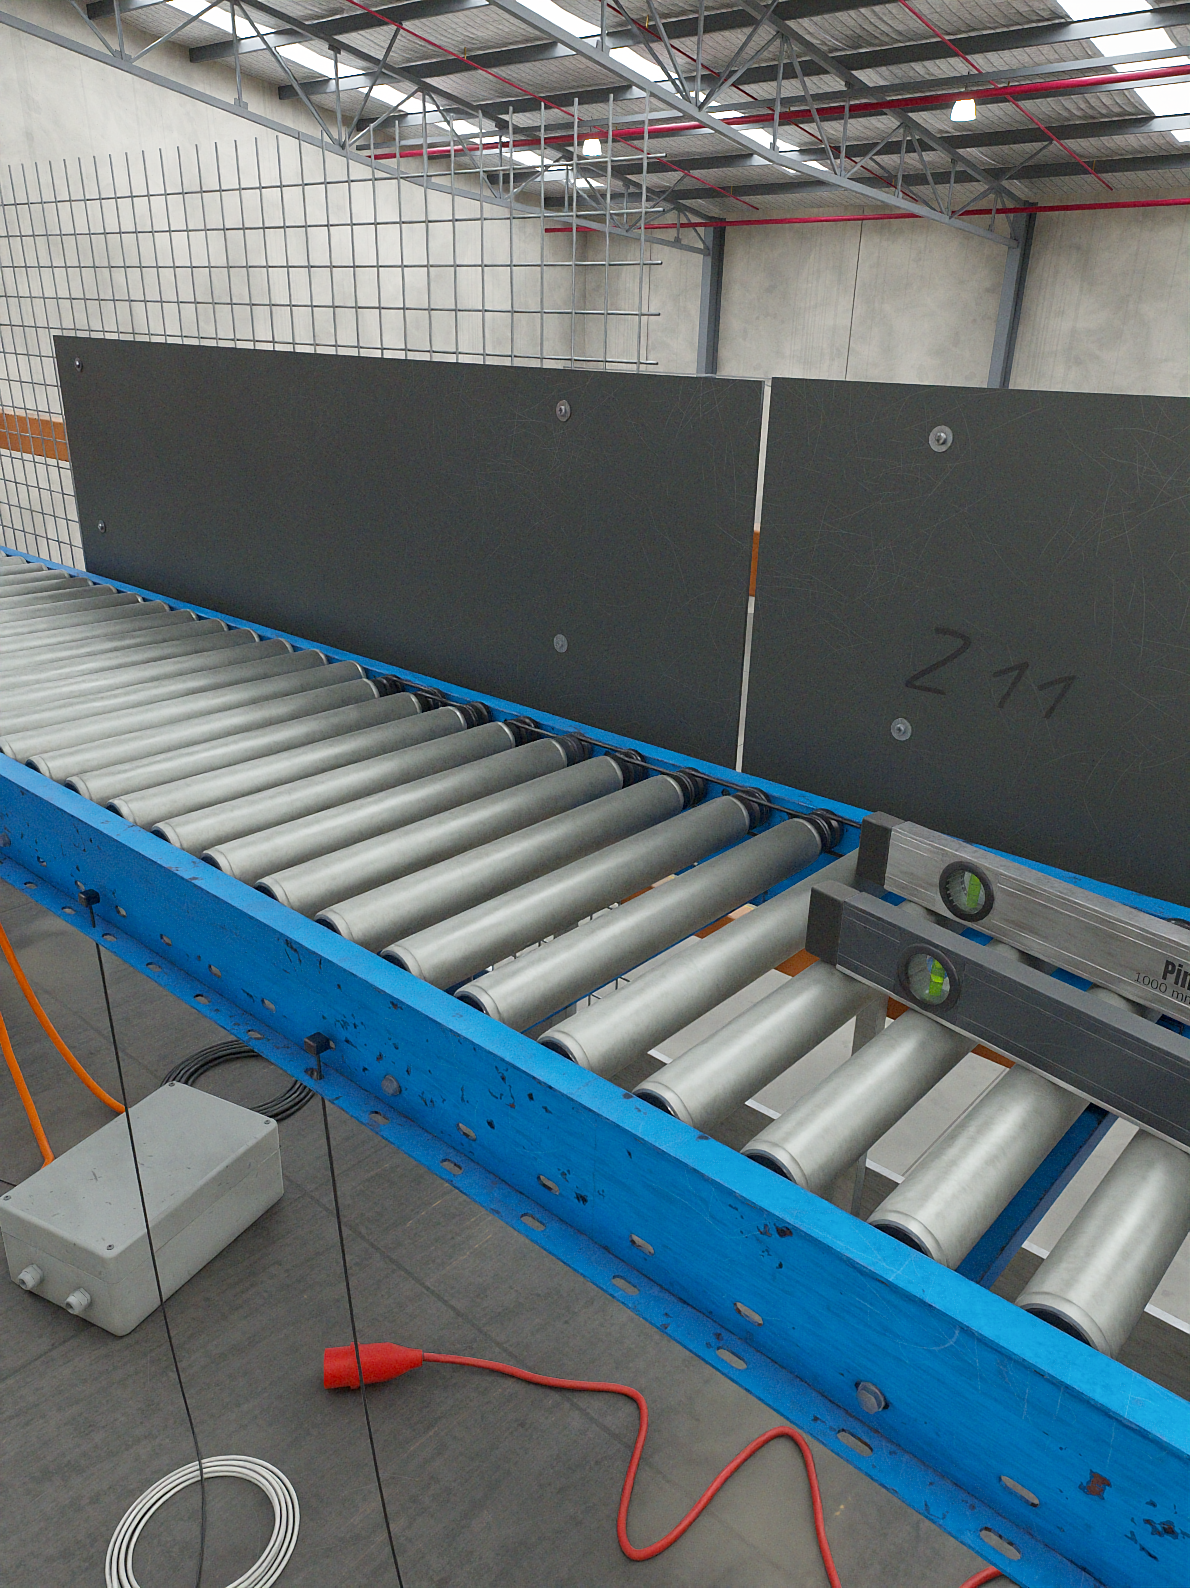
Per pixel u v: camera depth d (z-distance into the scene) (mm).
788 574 1211
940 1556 1243
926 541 1100
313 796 1187
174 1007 2172
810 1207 645
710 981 873
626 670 1394
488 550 1491
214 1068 1999
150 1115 1670
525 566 1456
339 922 928
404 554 1604
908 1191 652
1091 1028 717
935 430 1063
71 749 1266
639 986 841
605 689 1424
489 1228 1663
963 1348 613
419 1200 1712
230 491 1846
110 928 1191
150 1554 1223
